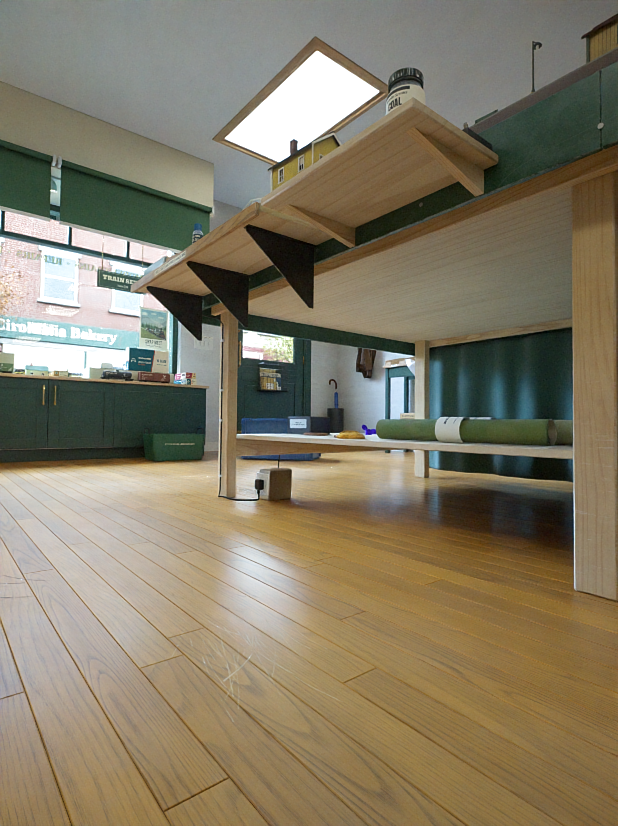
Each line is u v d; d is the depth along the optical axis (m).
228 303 1.511
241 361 5.117
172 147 4.015
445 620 0.713
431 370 2.751
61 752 0.421
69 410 3.518
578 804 0.369
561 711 0.489
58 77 3.210
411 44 2.901
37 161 3.365
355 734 0.449
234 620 0.706
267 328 2.132
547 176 0.882
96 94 3.373
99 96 3.394
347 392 5.832
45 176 3.393
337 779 0.392
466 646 0.630
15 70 3.150
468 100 3.396
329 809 0.362
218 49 2.955
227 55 3.002
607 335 0.817
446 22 2.739
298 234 1.214
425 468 2.629
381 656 0.601
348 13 2.686
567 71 3.108
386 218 1.096
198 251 1.311
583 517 0.839
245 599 0.790
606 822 0.353
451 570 0.958
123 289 4.143
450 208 0.961
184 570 0.941
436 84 3.239
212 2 2.625
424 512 1.588
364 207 1.061
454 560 1.029
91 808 0.360
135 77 3.203
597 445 0.825
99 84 3.273
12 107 3.287
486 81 3.206
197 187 4.152
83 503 1.693
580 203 0.858
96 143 3.630
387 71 3.125
